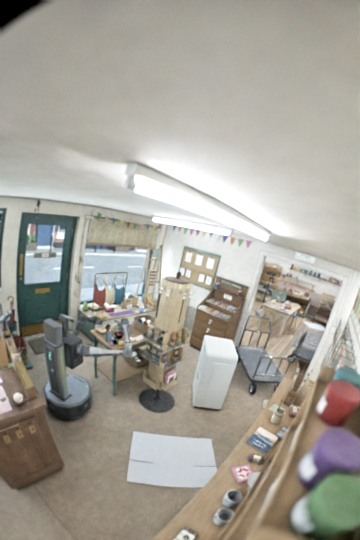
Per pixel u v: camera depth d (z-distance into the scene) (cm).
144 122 32.4
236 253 411.1
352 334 143.4
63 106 21.8
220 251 426.7
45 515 78.1
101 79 16.4
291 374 424.0
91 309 371.2
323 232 113.0
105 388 259.0
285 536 17.8
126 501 127.9
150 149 48.5
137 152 51.5
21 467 89.1
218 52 12.3
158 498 141.3
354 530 20.7
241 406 301.1
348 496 21.3
